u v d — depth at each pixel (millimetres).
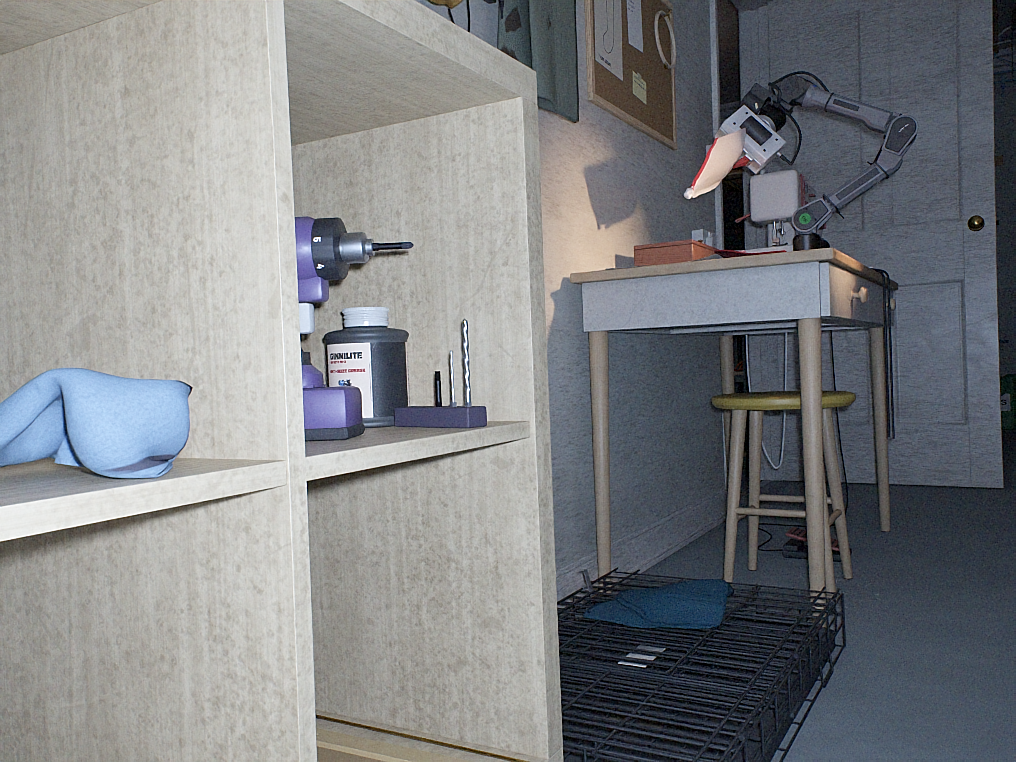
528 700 909
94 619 701
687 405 2641
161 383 536
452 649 955
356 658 1023
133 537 674
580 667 1249
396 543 988
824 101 2095
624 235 2235
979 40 3272
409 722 988
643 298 1848
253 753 617
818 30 3559
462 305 933
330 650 1043
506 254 904
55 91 701
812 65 3574
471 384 931
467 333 839
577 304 1978
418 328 963
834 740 1226
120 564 683
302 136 1008
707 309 1780
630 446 2234
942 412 3381
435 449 747
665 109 2508
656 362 2417
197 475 529
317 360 1038
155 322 654
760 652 1411
